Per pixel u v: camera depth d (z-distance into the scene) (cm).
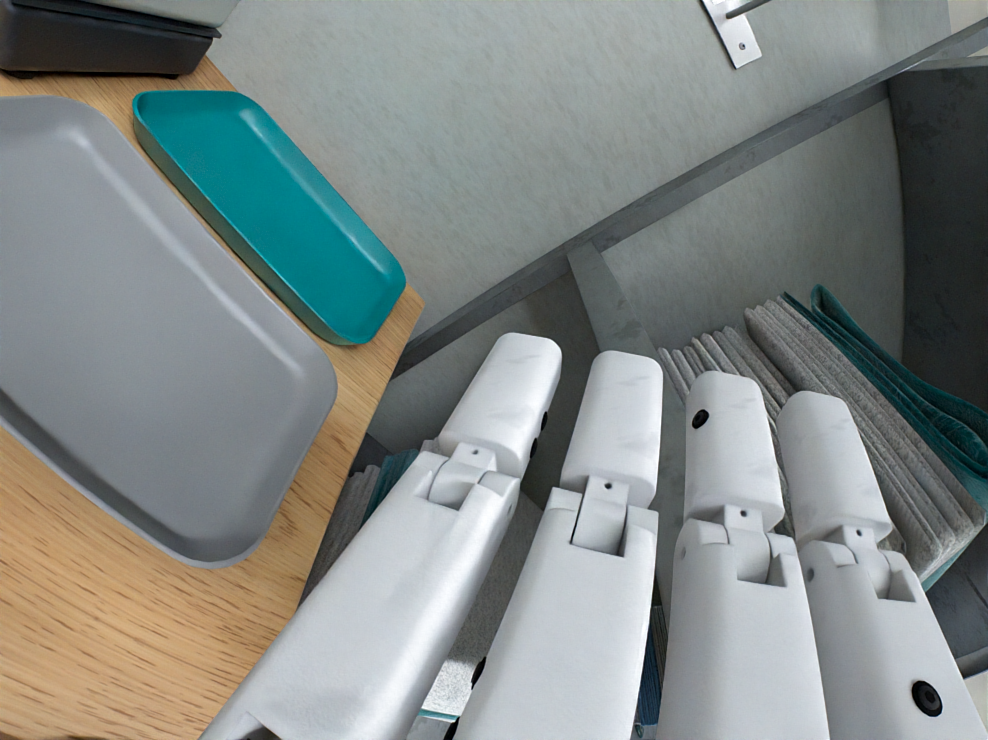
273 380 20.3
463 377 50.2
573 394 50.8
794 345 21.6
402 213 37.3
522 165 33.6
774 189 31.6
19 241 9.2
